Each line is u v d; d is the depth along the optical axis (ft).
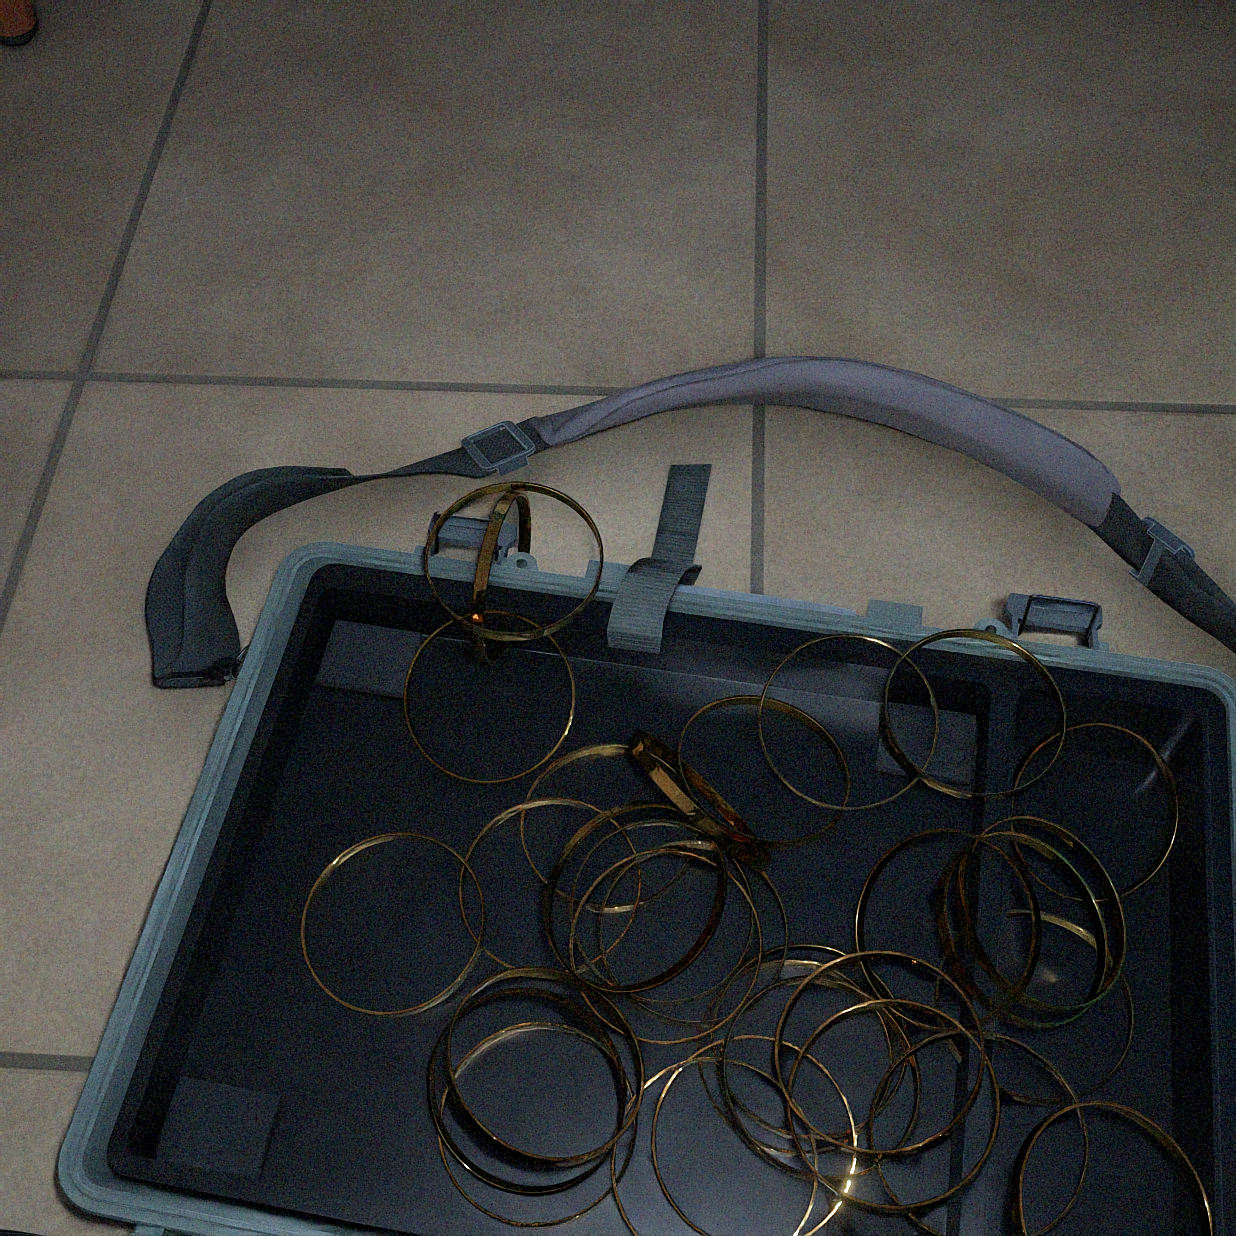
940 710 1.885
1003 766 1.763
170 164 2.618
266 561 2.148
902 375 2.127
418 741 1.867
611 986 1.652
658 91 2.690
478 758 1.884
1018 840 1.707
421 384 2.324
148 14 2.853
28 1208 1.674
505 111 2.671
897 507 2.171
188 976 1.660
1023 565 2.110
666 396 2.165
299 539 2.168
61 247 2.512
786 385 2.180
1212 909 1.657
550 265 2.458
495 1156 1.620
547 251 2.476
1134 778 1.904
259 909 1.782
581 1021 1.698
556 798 1.810
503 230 2.506
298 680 1.888
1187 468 2.195
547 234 2.498
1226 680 1.811
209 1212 1.509
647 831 1.824
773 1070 1.663
